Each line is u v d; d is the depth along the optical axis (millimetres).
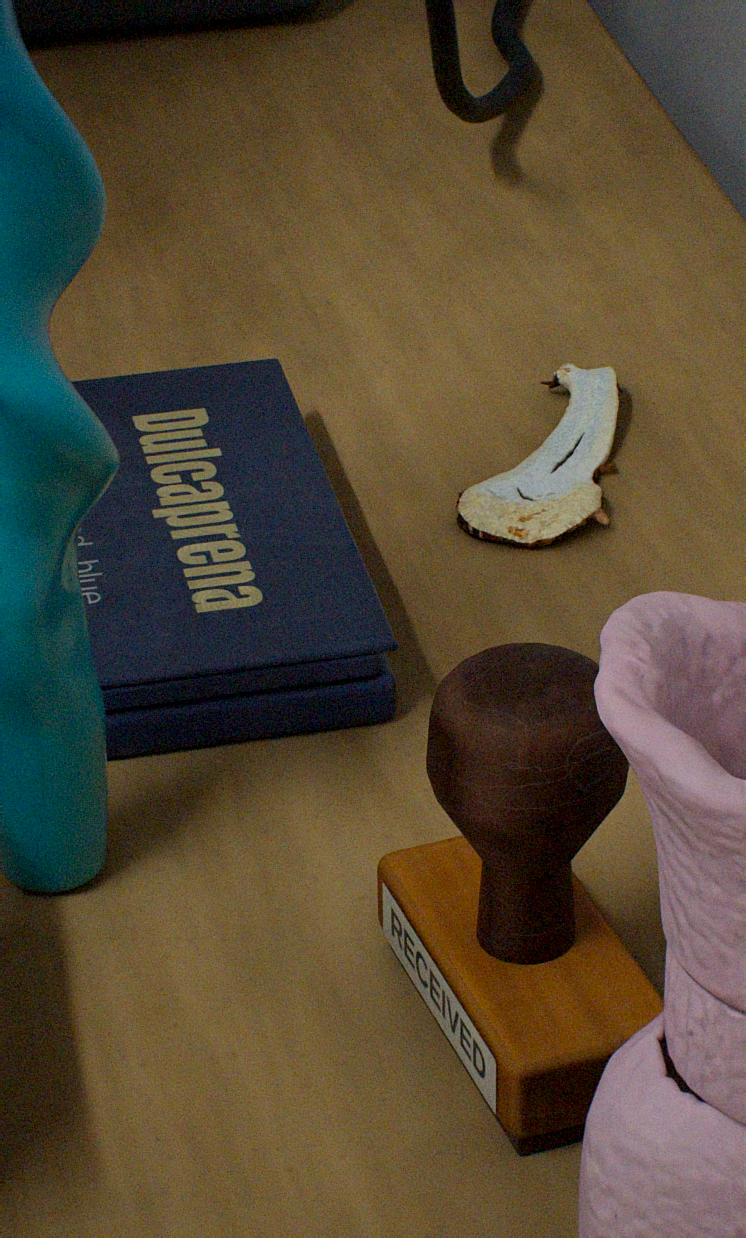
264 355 759
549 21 919
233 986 569
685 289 783
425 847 568
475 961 542
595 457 713
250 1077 549
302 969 572
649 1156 463
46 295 534
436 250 802
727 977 442
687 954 448
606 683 429
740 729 462
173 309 778
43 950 578
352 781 619
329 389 745
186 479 675
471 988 536
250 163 845
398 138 856
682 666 449
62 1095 546
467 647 656
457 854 566
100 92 883
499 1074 525
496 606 669
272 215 819
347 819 609
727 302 778
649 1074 467
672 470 713
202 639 626
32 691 559
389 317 773
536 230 811
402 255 800
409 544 689
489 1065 528
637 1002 532
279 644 624
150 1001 566
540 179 835
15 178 514
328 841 603
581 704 515
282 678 622
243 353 760
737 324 768
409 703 640
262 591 640
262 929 582
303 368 753
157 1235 518
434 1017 560
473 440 725
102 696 579
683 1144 460
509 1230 518
